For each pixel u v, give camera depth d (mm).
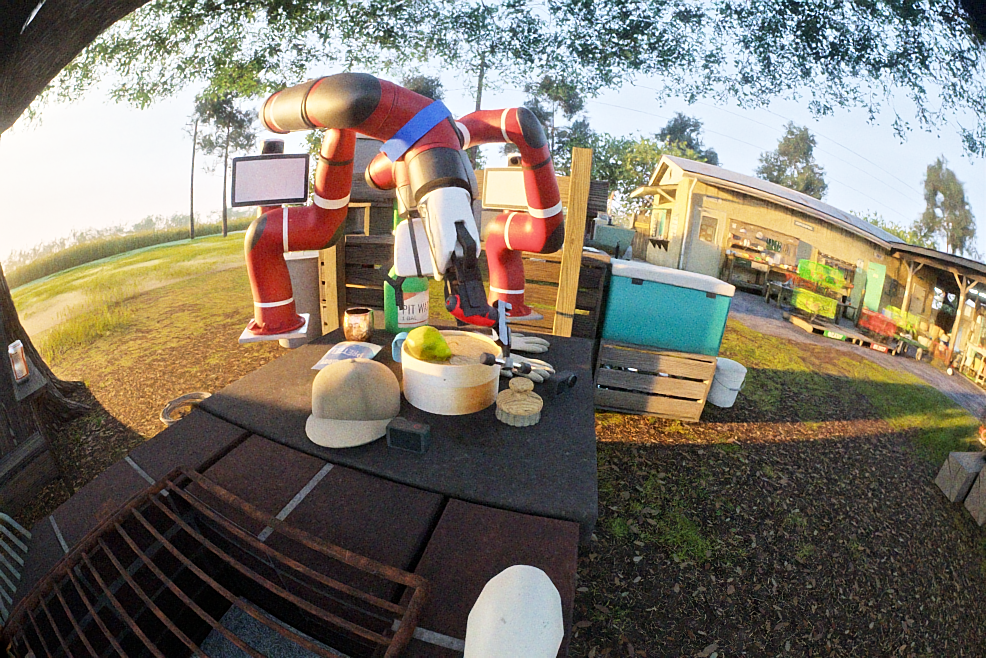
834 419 1742
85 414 1014
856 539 805
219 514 368
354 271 1816
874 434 1527
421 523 431
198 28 3461
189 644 172
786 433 1594
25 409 580
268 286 940
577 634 686
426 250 630
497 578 292
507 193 1254
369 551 375
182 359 1812
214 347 2054
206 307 2980
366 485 484
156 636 256
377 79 353
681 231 8497
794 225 7485
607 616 733
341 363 628
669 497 1172
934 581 410
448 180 439
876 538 768
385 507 449
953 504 698
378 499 461
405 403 712
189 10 2281
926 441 1328
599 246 5692
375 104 360
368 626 366
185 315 2691
